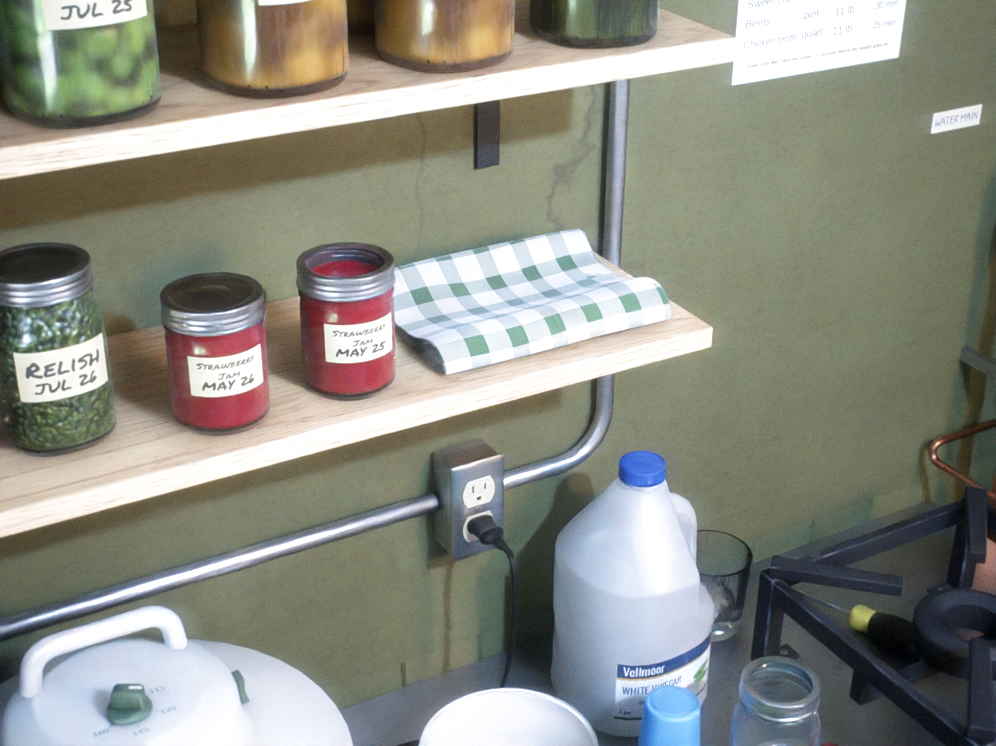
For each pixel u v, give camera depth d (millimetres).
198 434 1037
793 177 1487
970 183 1627
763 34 1389
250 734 1115
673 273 1457
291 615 1388
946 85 1545
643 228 1414
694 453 1579
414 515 1388
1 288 952
